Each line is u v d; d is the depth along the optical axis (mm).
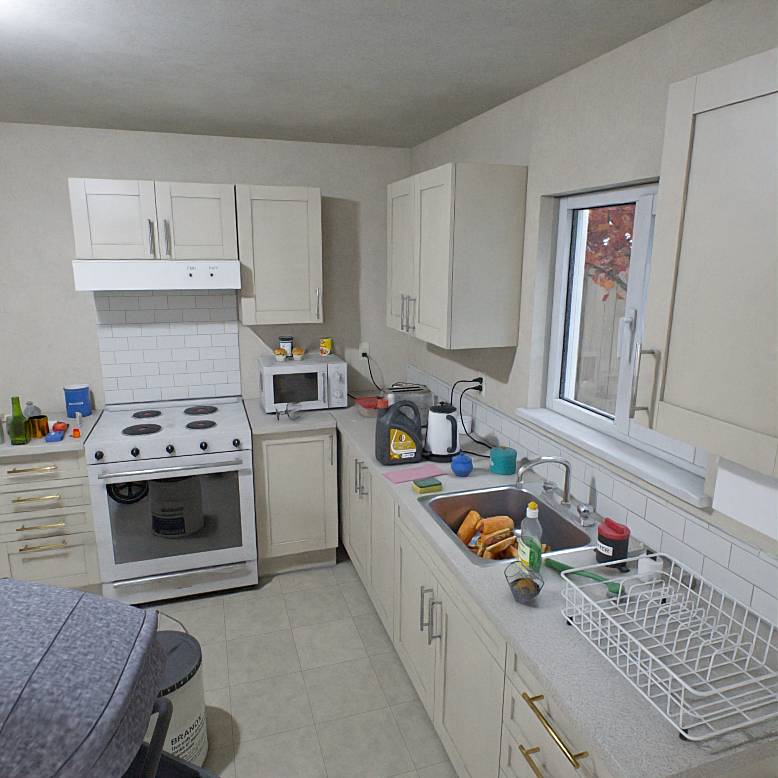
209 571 2933
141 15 1539
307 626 2798
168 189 2819
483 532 1969
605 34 1653
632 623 1386
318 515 3184
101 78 2101
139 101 2420
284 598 3024
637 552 1717
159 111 2590
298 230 3060
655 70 1621
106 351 3187
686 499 1563
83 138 2945
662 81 1600
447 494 2115
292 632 2753
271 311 3101
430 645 2001
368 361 3564
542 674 1226
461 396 2745
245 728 2197
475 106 2470
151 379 3292
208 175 3162
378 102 2414
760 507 1213
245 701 2329
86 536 2816
